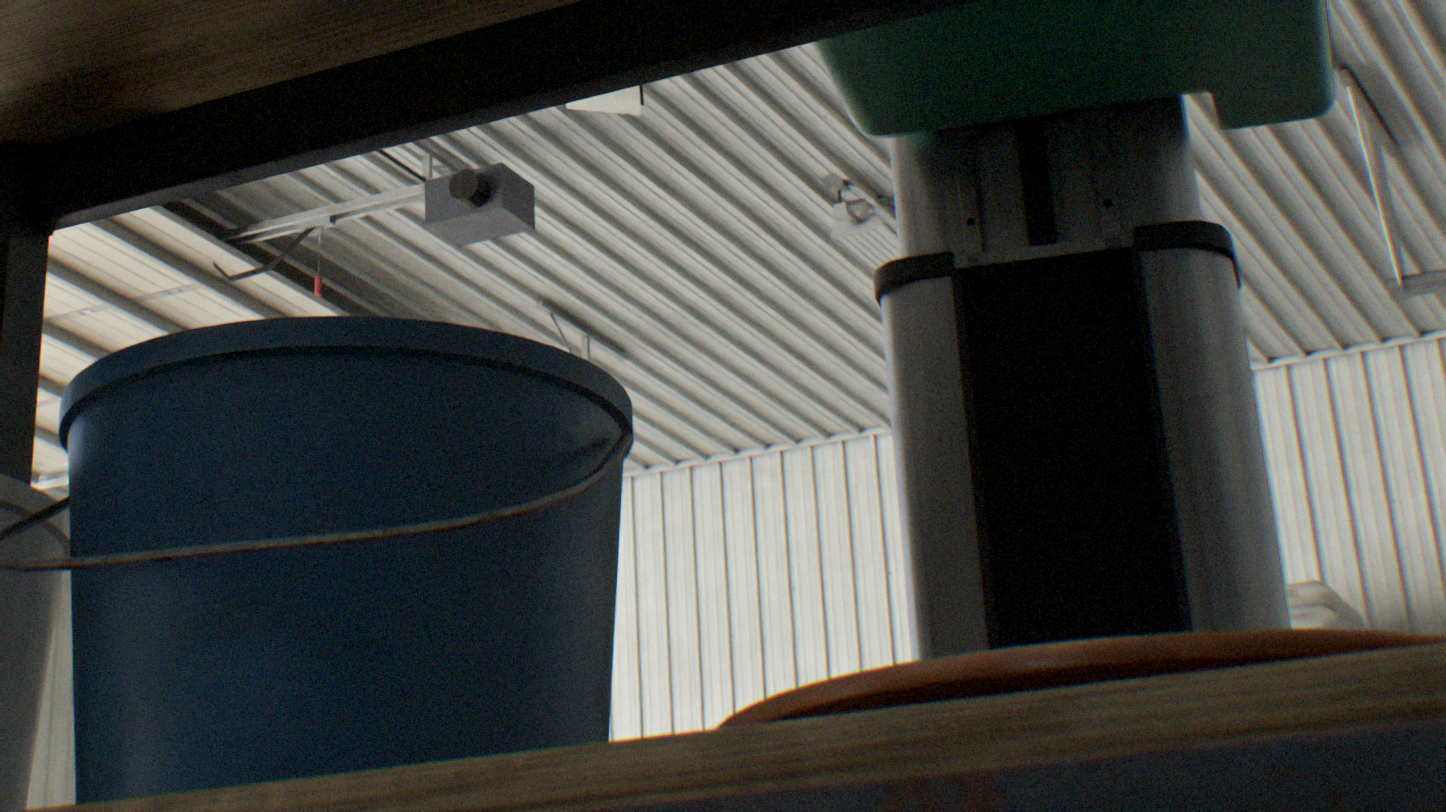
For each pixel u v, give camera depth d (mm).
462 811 632
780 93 12636
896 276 1570
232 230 13729
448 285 14945
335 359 882
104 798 868
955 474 1503
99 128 1526
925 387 1534
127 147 1507
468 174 12764
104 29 1410
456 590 860
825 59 1513
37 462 17003
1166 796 522
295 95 1455
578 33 1368
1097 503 1466
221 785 835
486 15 1395
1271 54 1499
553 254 14430
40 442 16622
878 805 553
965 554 1481
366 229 14187
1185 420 1470
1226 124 1586
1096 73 1522
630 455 17802
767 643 17052
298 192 13738
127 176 1498
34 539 1065
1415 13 11807
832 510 17191
